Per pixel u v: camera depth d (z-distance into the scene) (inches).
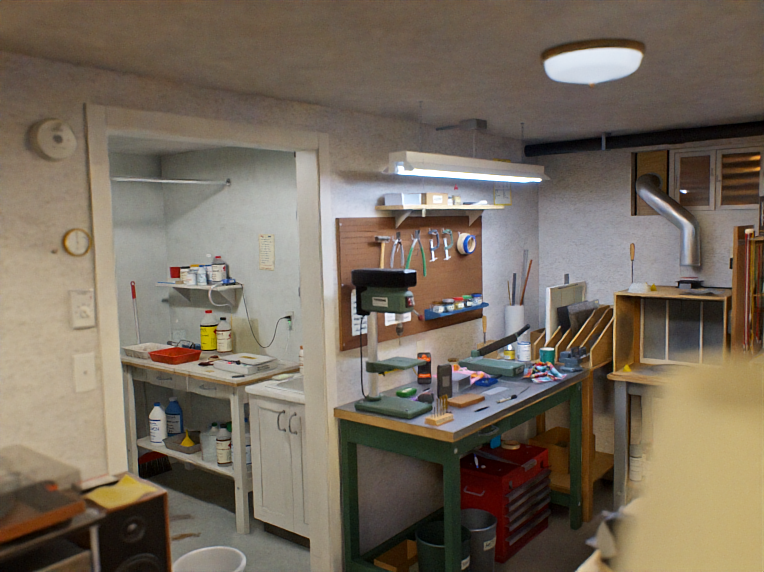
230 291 167.54
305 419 118.86
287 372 150.68
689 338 148.40
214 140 96.91
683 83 100.85
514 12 64.26
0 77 73.71
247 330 167.03
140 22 64.44
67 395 80.84
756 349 140.11
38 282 77.70
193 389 153.70
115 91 84.06
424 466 139.59
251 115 100.86
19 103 75.34
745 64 89.10
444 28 69.00
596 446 171.21
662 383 12.19
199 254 176.44
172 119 89.98
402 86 97.82
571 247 170.71
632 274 149.22
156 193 182.76
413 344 134.95
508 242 163.62
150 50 74.63
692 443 10.61
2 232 74.48
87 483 77.60
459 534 106.23
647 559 11.33
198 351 162.33
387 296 111.04
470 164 119.69
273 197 156.99
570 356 140.62
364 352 123.27
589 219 167.17
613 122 140.40
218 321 173.93
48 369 78.97
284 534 142.00
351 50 76.81
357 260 119.34
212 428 162.30
